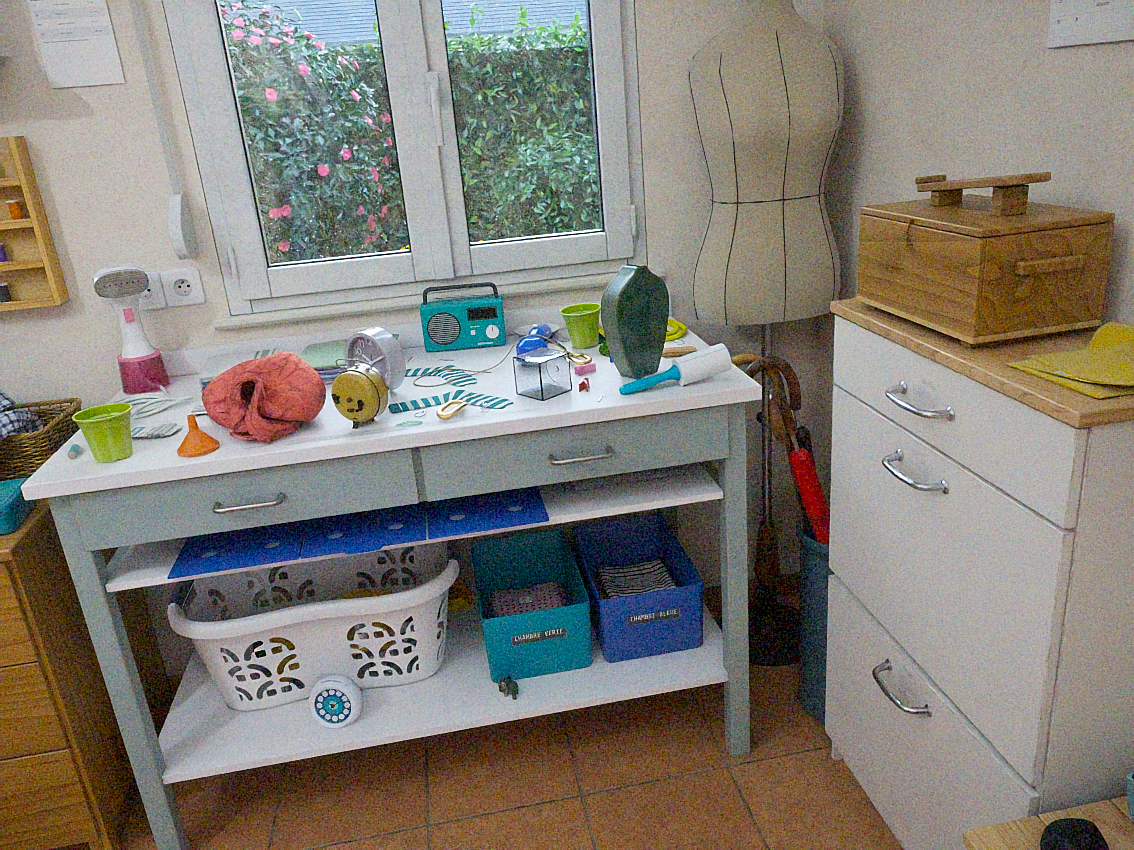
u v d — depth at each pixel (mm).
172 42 1820
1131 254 1237
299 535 1682
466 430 1555
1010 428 1128
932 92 1652
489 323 2018
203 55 1822
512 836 1789
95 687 1816
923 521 1373
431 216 1995
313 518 1577
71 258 1921
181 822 1792
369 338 1708
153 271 1959
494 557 2201
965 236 1209
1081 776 1195
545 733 2072
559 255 2089
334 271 2010
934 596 1370
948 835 1428
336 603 1781
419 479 1607
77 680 1740
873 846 1695
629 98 2017
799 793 1836
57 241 1905
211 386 1645
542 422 1575
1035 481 1093
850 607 1683
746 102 1789
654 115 2039
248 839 1838
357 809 1893
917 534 1396
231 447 1543
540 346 1838
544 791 1899
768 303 1945
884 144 1845
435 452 1576
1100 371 1086
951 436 1264
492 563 2205
